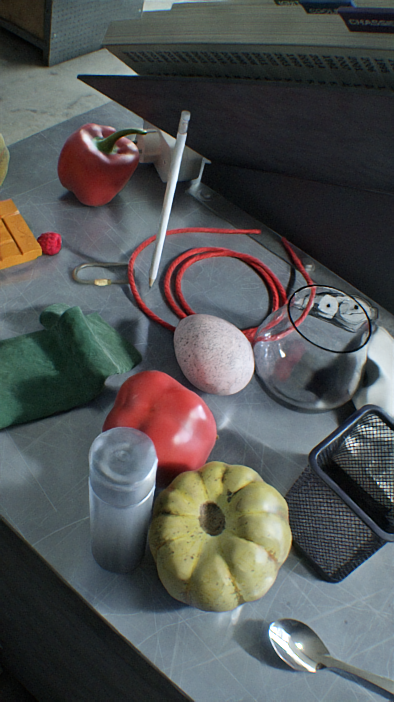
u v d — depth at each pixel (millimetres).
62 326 509
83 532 436
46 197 651
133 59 499
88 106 2581
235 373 491
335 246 631
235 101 444
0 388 490
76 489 456
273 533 365
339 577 433
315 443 518
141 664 401
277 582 437
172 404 426
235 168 663
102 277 593
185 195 693
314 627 420
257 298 612
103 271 598
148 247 629
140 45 466
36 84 2630
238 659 398
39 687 1002
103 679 549
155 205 673
